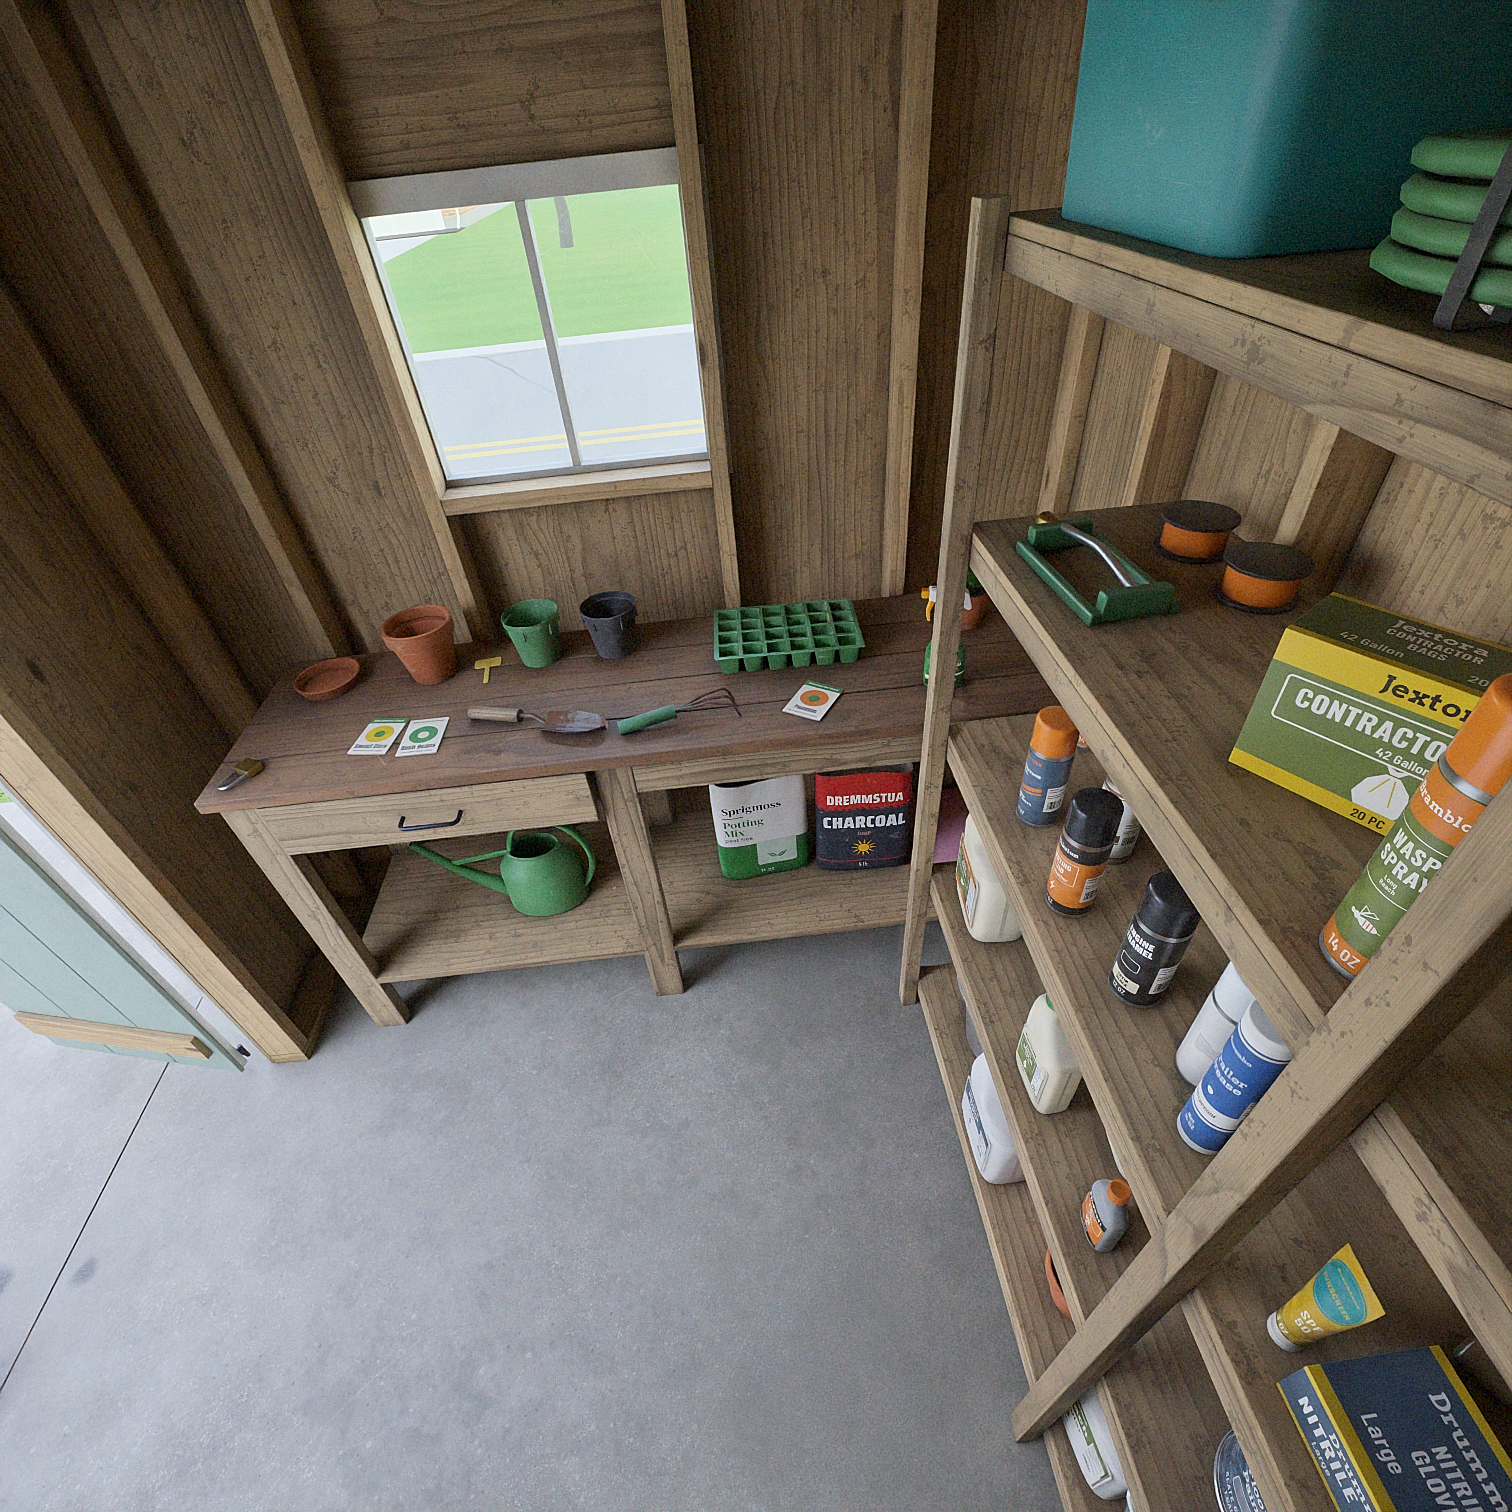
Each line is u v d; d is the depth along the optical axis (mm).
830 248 1503
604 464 1725
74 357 1514
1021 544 1085
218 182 1359
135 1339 1572
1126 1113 884
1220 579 995
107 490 1563
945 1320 1497
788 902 2042
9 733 1301
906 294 1488
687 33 1220
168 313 1412
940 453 1784
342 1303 1597
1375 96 537
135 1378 1520
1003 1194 1552
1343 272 543
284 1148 1858
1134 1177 862
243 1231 1719
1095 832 983
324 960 2234
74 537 1570
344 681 1795
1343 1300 631
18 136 1294
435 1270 1632
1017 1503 1291
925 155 1348
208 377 1511
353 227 1376
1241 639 897
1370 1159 509
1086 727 861
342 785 1516
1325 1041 488
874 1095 1849
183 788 1806
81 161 1257
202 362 1497
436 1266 1638
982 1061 1530
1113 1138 906
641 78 1317
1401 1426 611
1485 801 440
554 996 2129
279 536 1704
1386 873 509
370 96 1302
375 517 1774
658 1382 1457
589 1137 1825
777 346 1610
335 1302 1599
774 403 1683
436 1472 1380
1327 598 675
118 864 1520
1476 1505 572
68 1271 1680
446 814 1581
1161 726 790
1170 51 627
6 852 1443
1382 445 441
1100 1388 1027
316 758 1590
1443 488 869
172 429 1616
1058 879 1070
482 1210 1718
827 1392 1426
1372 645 617
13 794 1385
